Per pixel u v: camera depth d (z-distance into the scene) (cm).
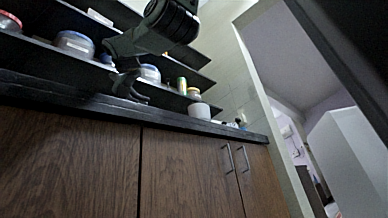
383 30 5.9
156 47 45.6
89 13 82.3
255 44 273.0
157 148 47.2
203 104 83.3
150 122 47.5
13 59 55.8
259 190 75.0
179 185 46.9
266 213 70.9
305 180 123.2
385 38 5.9
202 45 170.3
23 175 27.1
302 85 433.9
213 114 124.9
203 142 62.4
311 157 456.4
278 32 273.6
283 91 418.1
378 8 5.9
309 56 354.5
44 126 31.7
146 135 46.5
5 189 25.2
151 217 38.0
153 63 103.9
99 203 32.5
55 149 31.4
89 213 30.8
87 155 34.6
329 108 551.4
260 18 241.5
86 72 67.9
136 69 62.1
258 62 306.6
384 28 5.9
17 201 25.5
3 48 52.9
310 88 464.0
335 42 10.4
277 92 410.2
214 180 57.6
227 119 125.1
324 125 131.8
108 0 93.4
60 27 74.2
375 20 6.1
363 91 11.2
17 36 52.5
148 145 45.6
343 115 127.8
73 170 31.9
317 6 9.0
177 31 41.4
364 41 6.8
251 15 169.1
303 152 450.7
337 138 120.5
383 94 7.4
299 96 473.3
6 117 28.7
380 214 97.7
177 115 56.2
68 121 34.8
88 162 34.1
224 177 62.0
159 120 49.8
